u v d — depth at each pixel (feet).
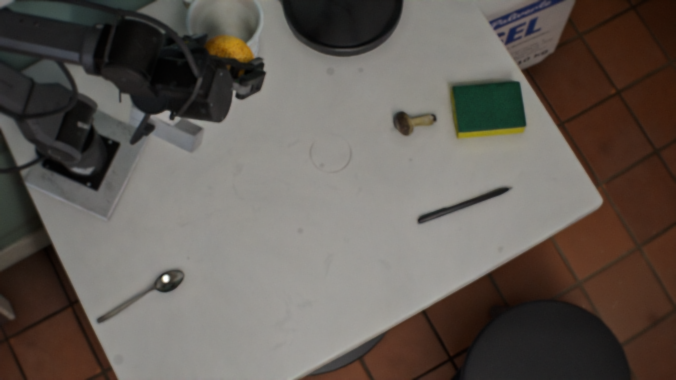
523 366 5.698
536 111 5.114
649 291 7.309
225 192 4.998
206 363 4.753
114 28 3.612
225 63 4.226
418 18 5.269
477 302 7.299
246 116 5.113
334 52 5.158
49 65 5.206
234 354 4.765
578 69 7.830
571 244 7.419
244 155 5.053
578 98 7.758
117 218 4.962
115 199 4.959
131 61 3.590
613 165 7.597
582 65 7.840
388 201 4.980
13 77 4.323
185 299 4.843
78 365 7.176
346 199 4.984
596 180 7.563
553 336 5.744
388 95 5.142
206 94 3.718
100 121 5.080
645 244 7.414
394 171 5.025
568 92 7.773
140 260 4.900
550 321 5.766
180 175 5.025
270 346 4.776
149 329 4.801
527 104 5.126
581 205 4.968
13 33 3.692
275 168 5.032
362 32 5.188
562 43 7.896
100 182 4.971
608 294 7.306
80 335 7.240
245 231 4.940
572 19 7.958
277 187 5.004
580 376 5.676
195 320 4.813
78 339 7.232
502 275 7.355
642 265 7.367
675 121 7.701
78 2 3.658
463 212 4.961
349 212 4.965
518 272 7.361
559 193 4.987
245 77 4.180
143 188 5.006
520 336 5.745
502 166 5.029
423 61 5.196
